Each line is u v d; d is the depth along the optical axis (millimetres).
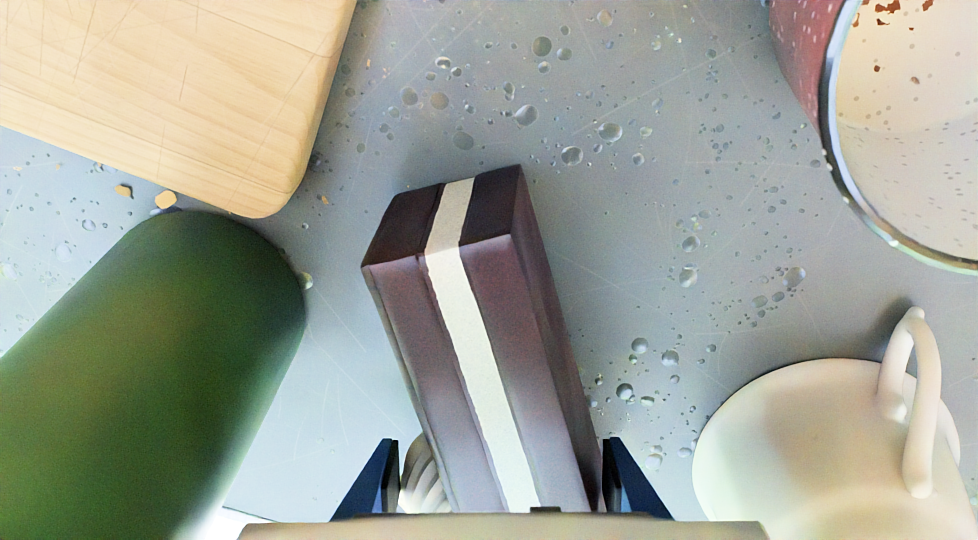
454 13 255
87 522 181
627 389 311
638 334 300
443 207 259
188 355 232
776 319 293
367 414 325
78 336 222
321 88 248
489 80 263
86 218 296
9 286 311
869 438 272
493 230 232
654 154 270
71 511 180
